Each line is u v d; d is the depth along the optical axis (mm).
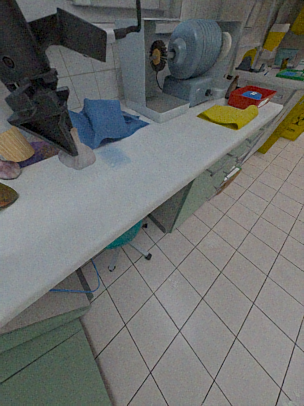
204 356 729
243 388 664
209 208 1313
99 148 421
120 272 977
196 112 591
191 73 542
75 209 283
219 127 505
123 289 914
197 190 666
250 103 568
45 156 396
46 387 394
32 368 393
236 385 670
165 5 607
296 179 1554
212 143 437
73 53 476
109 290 911
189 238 1130
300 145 1987
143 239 1126
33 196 305
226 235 1145
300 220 1230
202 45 474
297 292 901
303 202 1354
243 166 1698
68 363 508
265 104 637
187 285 927
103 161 382
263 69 1080
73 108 580
